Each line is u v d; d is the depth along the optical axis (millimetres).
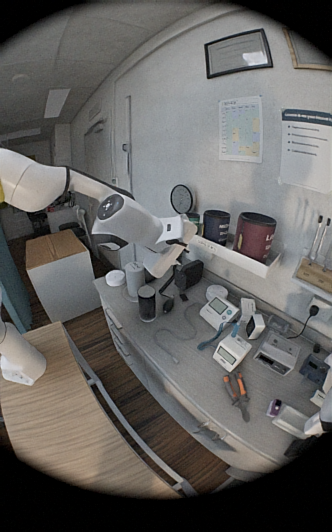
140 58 741
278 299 625
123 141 1272
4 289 985
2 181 227
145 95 892
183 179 903
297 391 310
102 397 951
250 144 546
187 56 536
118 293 854
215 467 393
